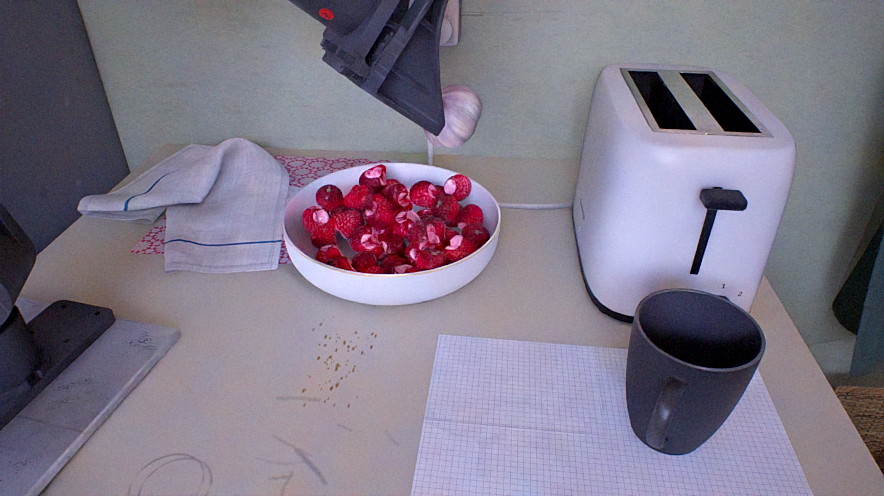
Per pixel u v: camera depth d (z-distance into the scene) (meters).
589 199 0.630
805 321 1.046
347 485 0.440
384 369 0.539
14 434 0.462
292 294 0.629
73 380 0.510
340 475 0.447
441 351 0.558
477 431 0.481
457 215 0.686
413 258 0.624
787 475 0.448
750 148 0.490
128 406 0.500
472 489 0.437
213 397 0.510
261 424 0.486
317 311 0.606
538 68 0.838
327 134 0.923
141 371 0.522
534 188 0.829
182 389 0.517
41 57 0.774
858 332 0.847
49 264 0.670
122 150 0.963
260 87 0.888
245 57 0.864
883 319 0.831
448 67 0.848
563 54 0.824
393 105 0.427
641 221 0.525
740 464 0.456
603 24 0.797
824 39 0.783
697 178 0.496
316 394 0.514
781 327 0.590
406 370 0.539
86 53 0.862
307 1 0.390
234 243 0.700
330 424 0.487
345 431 0.482
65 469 0.448
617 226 0.544
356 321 0.594
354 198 0.692
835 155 0.871
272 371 0.536
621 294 0.570
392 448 0.468
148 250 0.693
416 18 0.399
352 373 0.535
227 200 0.778
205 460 0.457
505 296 0.629
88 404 0.488
